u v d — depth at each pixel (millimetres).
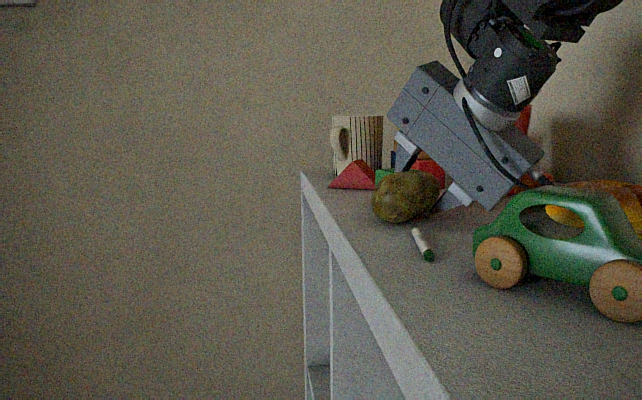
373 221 504
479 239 329
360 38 990
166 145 975
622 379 204
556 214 374
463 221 498
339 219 514
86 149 957
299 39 975
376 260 375
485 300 294
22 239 968
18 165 945
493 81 406
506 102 412
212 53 958
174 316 1032
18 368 1008
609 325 255
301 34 974
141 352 1036
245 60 969
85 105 943
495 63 402
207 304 1037
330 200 620
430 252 369
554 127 775
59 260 984
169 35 943
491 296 300
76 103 941
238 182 1005
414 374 236
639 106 592
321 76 992
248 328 1057
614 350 229
